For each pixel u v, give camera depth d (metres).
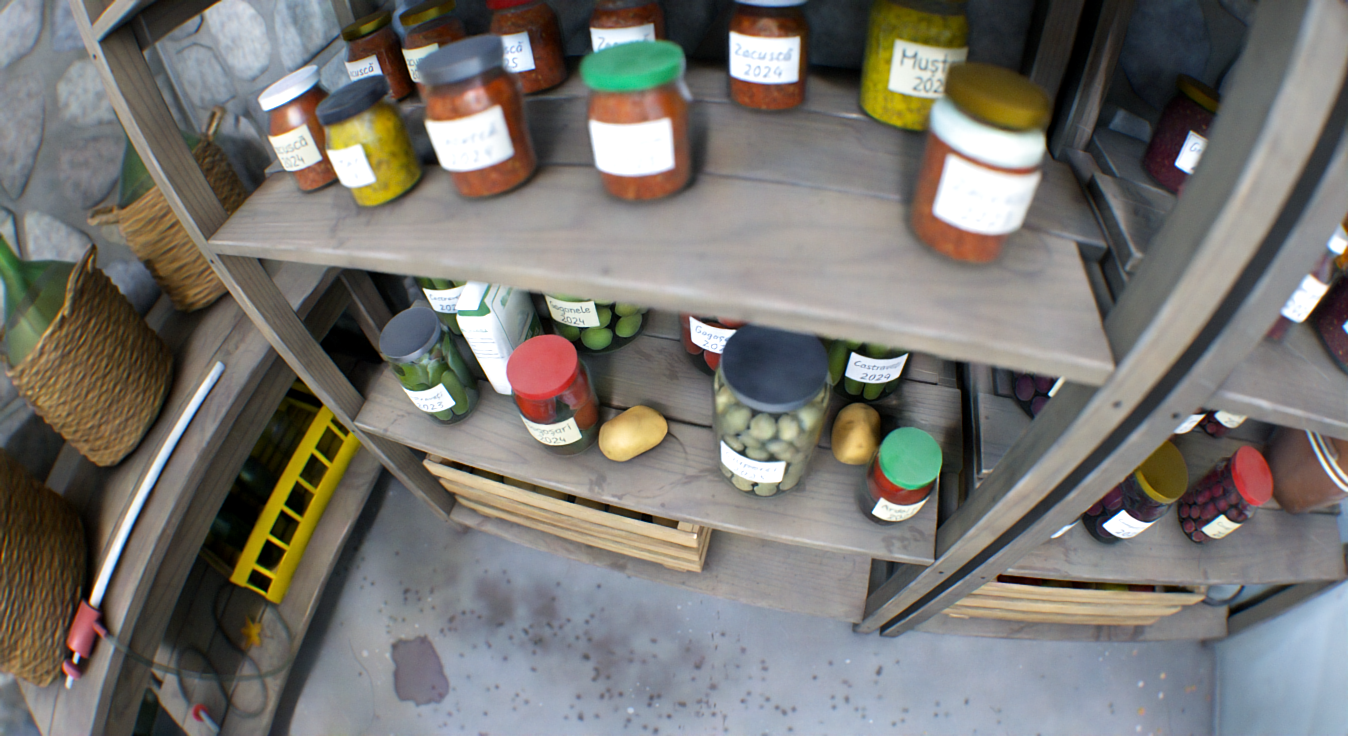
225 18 0.575
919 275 0.309
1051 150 0.479
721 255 0.327
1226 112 0.149
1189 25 0.322
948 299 0.296
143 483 0.496
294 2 0.554
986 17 0.425
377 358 1.388
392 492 1.127
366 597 0.966
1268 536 0.460
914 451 0.506
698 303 0.314
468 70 0.305
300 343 0.585
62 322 0.393
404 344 0.581
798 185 0.375
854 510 0.588
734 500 0.607
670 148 0.330
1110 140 0.430
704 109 0.454
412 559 1.025
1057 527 0.415
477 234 0.359
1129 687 0.722
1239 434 0.573
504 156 0.358
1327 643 0.375
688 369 0.726
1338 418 0.204
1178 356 0.251
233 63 0.656
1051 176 0.380
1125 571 0.491
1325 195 0.119
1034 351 0.269
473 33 0.585
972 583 0.570
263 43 0.623
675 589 0.978
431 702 0.835
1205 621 0.682
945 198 0.282
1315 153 0.119
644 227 0.349
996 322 0.283
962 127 0.253
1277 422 0.232
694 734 0.804
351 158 0.350
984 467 0.604
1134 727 0.665
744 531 0.588
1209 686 0.658
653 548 0.832
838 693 0.831
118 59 0.243
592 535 0.890
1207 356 0.221
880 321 0.288
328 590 0.971
